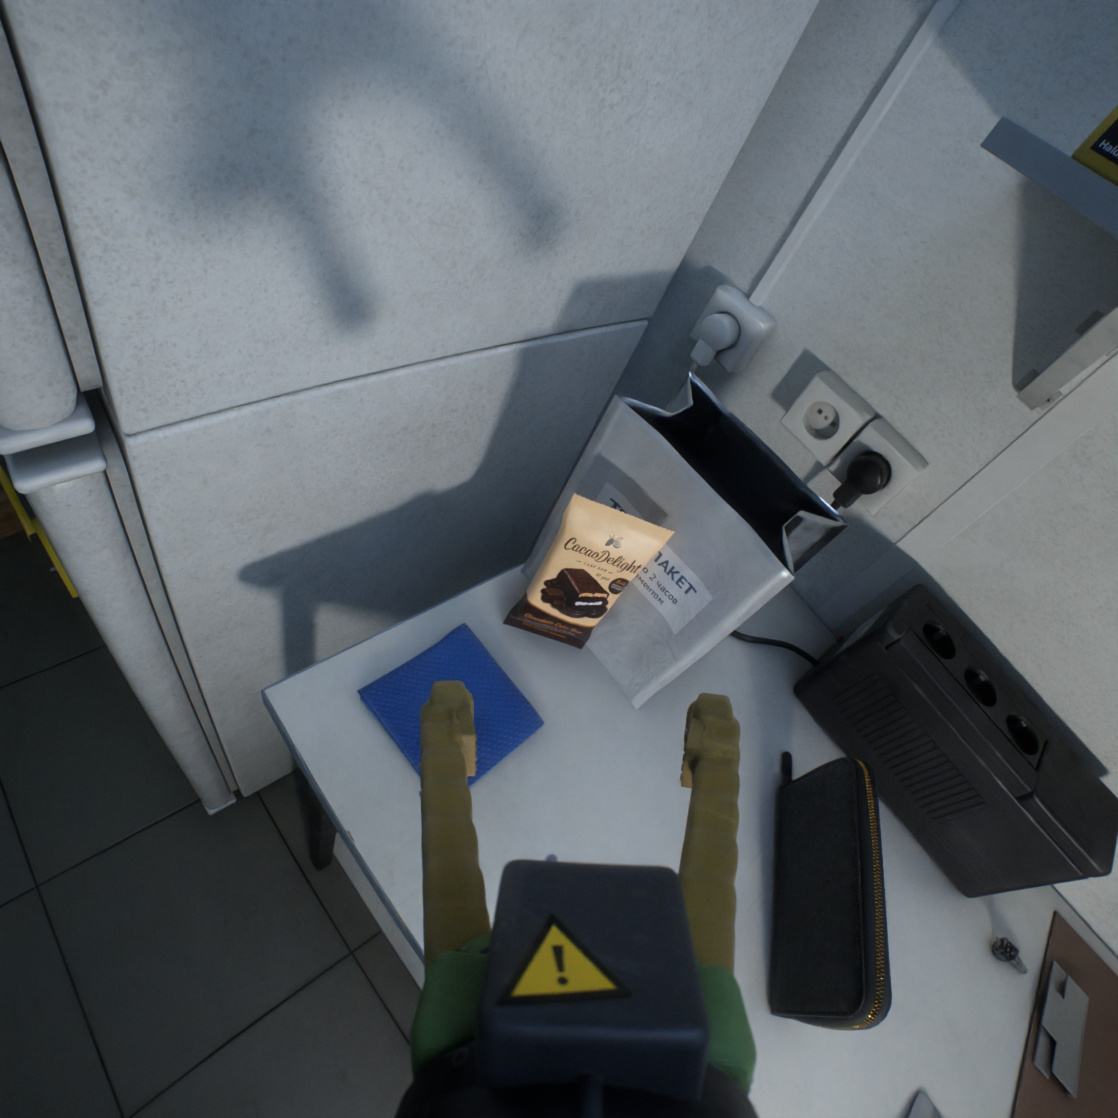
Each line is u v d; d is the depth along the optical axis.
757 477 0.476
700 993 0.076
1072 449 0.447
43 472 0.333
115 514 0.404
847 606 0.661
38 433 0.310
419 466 0.604
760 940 0.446
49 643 1.131
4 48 0.198
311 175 0.303
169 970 0.899
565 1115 0.067
